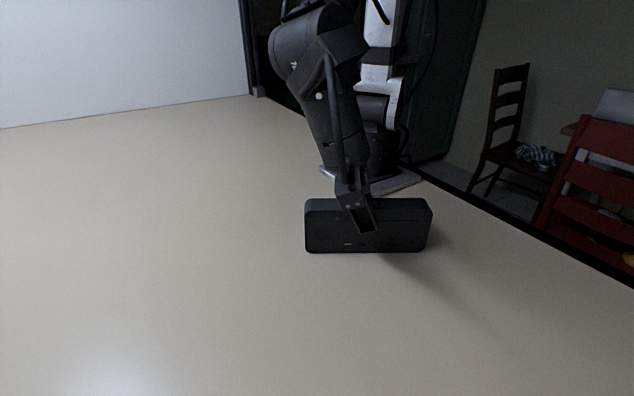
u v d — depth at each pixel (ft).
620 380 0.900
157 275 1.254
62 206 1.689
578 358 0.956
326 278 1.239
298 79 0.946
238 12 3.392
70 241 1.437
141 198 1.759
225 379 0.903
